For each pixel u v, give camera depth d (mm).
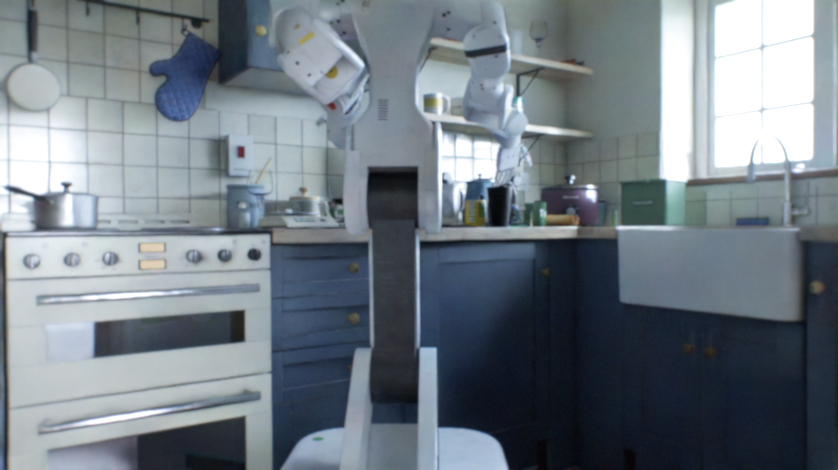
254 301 1662
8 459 1399
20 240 1376
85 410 1443
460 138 2813
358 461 1254
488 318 2172
